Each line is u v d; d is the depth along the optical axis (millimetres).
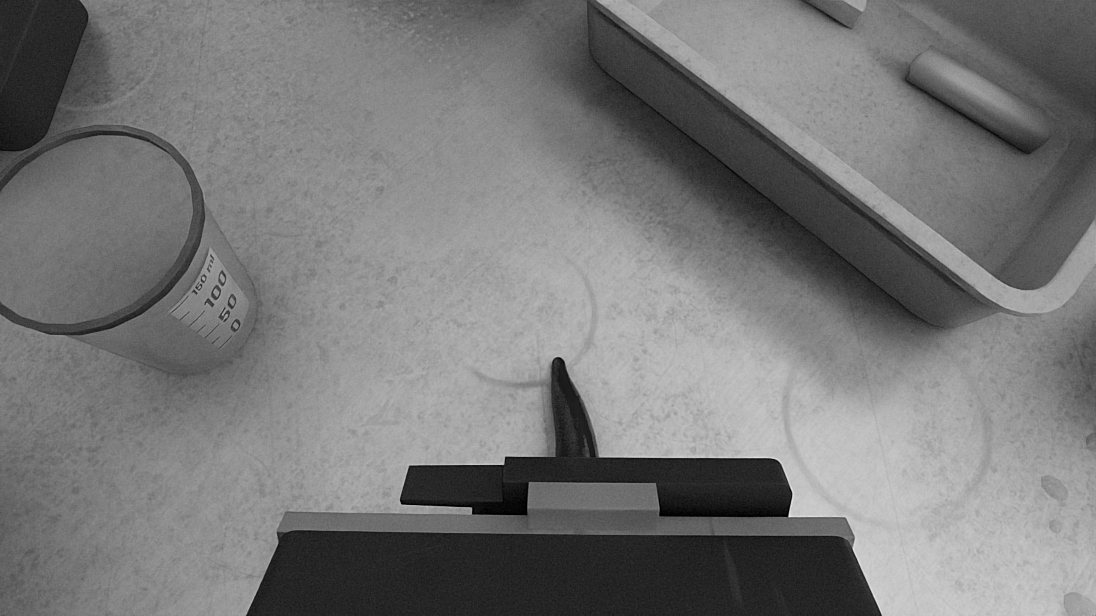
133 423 247
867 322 269
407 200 280
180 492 240
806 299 271
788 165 254
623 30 266
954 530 244
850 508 245
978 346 267
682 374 260
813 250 278
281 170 283
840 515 244
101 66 297
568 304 268
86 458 243
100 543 233
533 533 128
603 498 128
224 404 251
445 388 255
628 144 292
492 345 261
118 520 236
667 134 294
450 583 118
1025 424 257
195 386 252
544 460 137
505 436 250
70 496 238
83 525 235
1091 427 258
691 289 271
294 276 268
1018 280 247
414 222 277
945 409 258
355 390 254
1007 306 219
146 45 302
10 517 235
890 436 254
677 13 313
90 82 294
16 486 239
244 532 236
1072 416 259
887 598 235
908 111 299
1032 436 256
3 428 245
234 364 256
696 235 279
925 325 269
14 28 270
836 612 112
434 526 129
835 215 255
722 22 312
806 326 268
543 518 127
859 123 296
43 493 238
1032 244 263
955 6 308
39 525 235
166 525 236
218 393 252
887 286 264
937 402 259
